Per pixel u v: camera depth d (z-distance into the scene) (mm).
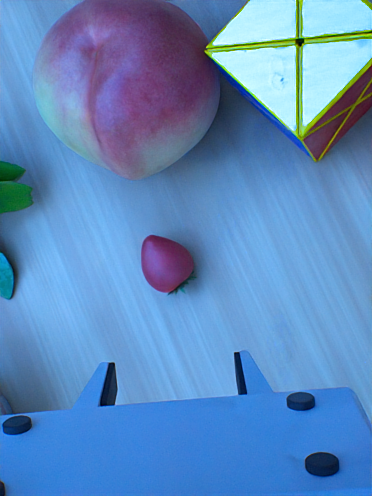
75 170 427
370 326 383
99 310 417
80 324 420
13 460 166
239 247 401
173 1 420
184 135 362
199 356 402
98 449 167
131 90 342
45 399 421
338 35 341
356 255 387
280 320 393
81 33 353
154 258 386
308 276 392
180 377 404
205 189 408
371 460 154
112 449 167
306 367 389
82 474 158
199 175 409
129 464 160
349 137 392
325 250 390
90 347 417
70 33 355
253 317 397
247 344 397
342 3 339
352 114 373
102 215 421
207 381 400
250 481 151
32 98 436
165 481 153
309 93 340
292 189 397
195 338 403
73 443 171
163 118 349
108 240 419
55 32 361
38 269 428
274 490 147
